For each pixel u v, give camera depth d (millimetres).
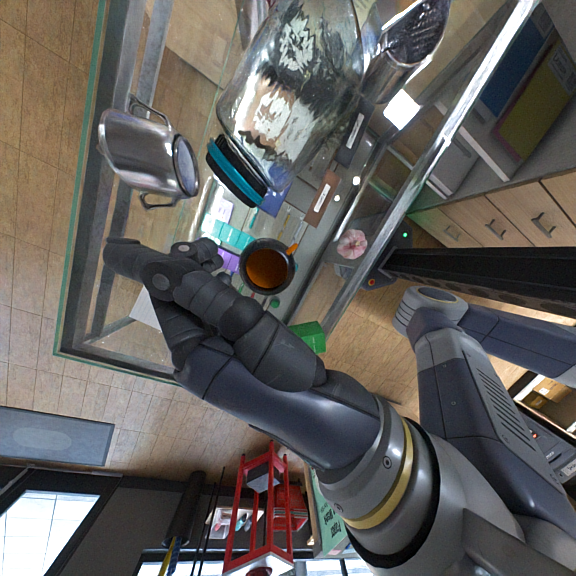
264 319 70
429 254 776
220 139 199
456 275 626
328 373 85
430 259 760
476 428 108
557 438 1703
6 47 741
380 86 245
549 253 442
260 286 338
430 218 1021
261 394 64
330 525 849
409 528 59
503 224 793
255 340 65
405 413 1692
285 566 1234
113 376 1335
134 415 1487
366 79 247
